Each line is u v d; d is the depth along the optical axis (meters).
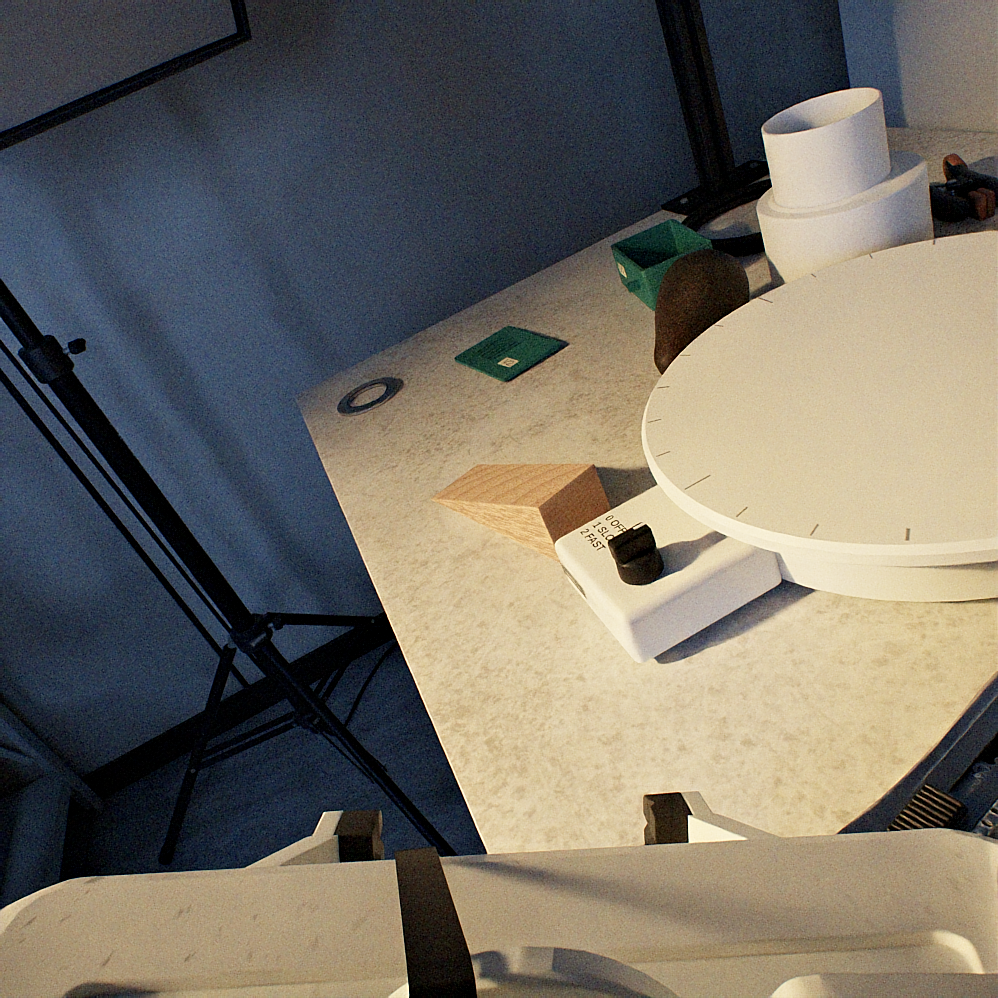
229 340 1.401
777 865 0.164
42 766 1.589
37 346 0.992
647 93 1.471
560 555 0.449
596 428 0.610
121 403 1.383
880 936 0.141
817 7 1.173
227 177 1.299
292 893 0.162
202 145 1.270
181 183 1.281
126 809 1.624
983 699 0.311
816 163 0.572
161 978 0.138
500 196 1.457
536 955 0.117
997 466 0.356
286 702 1.711
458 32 1.327
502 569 0.514
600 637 0.438
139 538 1.488
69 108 0.772
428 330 0.901
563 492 0.483
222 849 1.454
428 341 0.874
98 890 0.166
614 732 0.385
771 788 0.335
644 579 0.398
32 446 1.363
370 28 1.283
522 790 0.378
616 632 0.408
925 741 0.328
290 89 1.280
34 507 1.404
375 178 1.375
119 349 1.348
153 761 1.673
